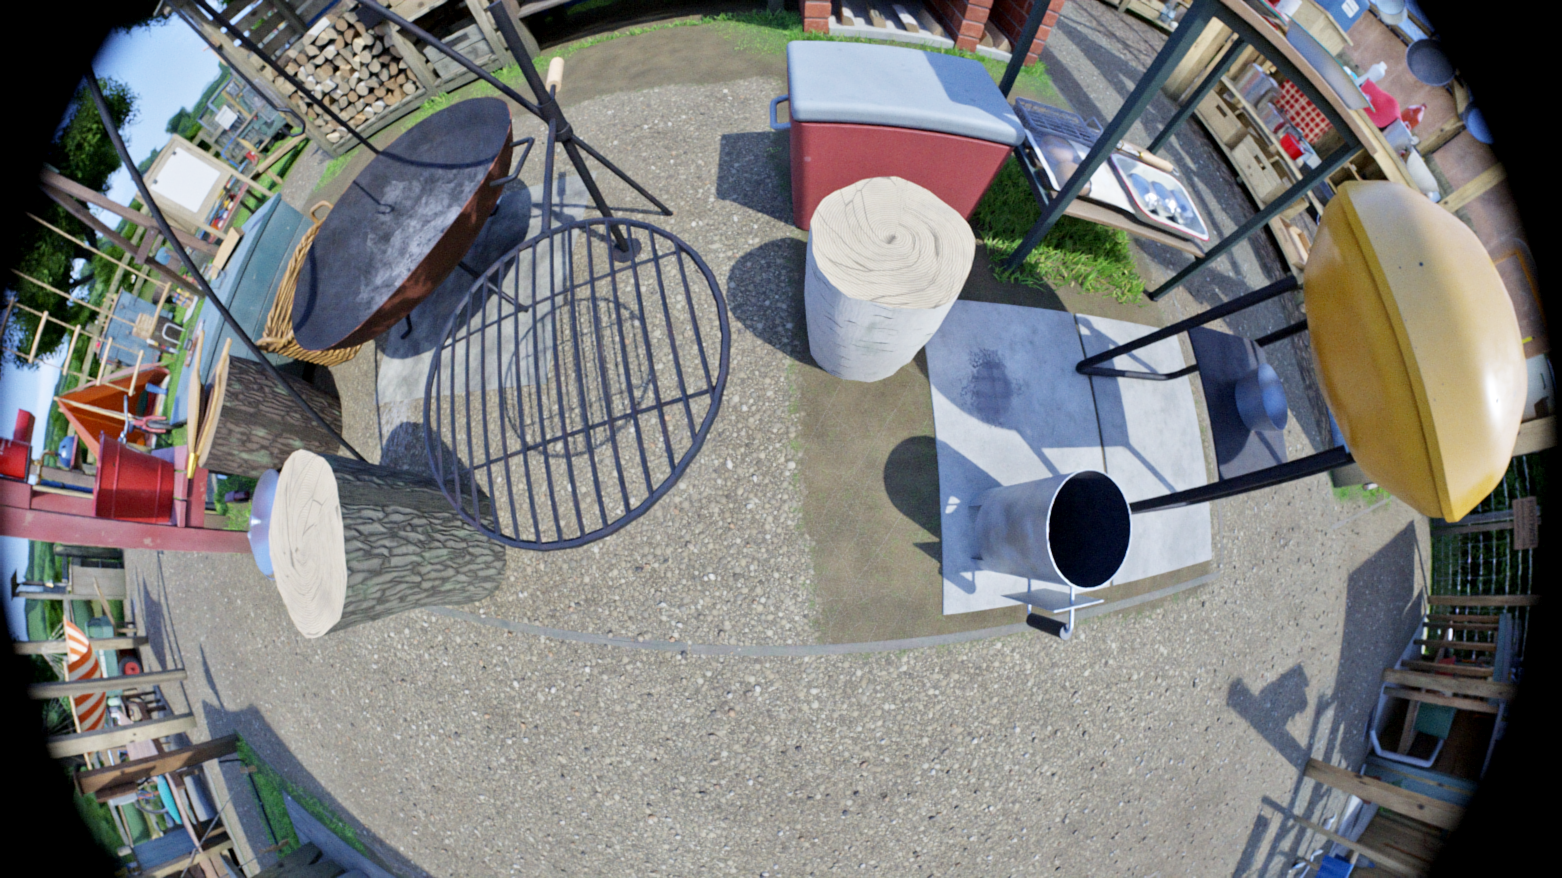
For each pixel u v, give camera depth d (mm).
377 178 610
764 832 607
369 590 377
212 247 890
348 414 820
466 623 702
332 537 347
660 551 729
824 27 1022
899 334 543
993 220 844
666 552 728
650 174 911
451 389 366
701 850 598
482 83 1147
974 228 849
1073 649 657
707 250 849
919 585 702
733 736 656
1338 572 584
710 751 650
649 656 691
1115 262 821
